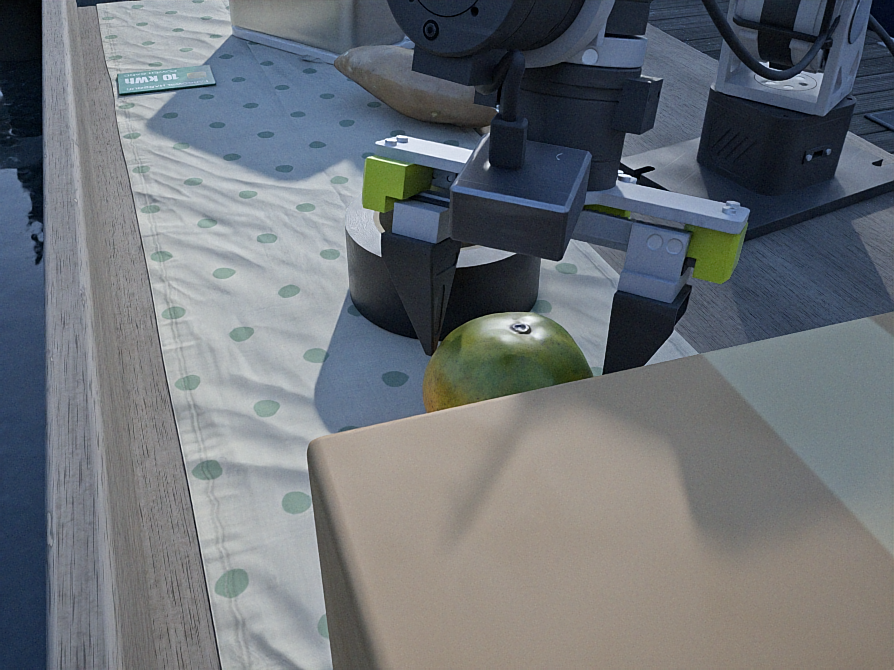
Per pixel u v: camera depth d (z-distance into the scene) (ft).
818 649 0.409
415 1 0.927
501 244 1.005
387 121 2.412
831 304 1.705
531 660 0.403
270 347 1.571
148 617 1.068
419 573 0.443
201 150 2.254
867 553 0.456
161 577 1.161
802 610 0.427
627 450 0.517
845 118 1.986
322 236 1.898
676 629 0.417
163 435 1.385
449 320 1.558
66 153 1.620
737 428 0.534
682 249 1.124
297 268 1.790
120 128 2.365
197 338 1.591
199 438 1.376
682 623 0.420
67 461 0.967
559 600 0.430
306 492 1.284
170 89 2.591
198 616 1.112
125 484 1.143
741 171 2.037
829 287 1.755
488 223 0.992
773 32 1.807
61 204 1.457
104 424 1.048
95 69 2.747
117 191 2.069
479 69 0.937
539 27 0.941
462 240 1.020
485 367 1.205
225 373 1.509
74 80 2.018
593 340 1.597
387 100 2.364
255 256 1.827
